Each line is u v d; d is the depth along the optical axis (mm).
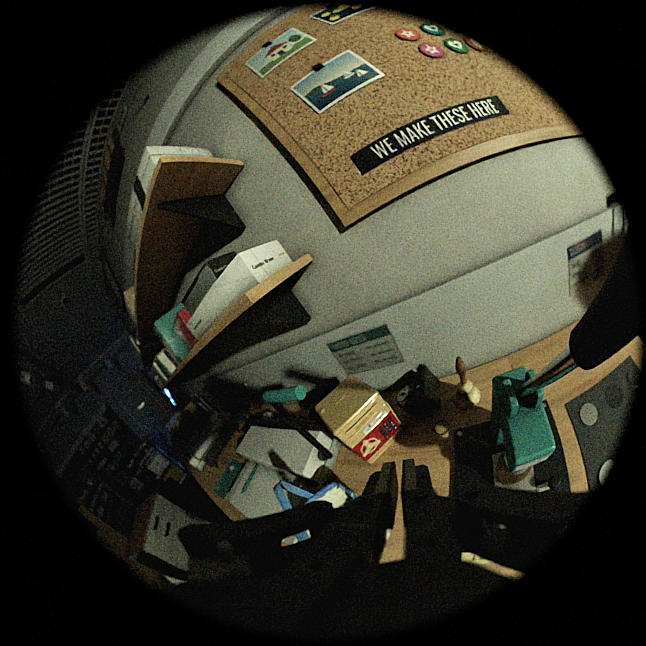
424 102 163
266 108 241
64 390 1279
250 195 412
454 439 331
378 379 607
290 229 440
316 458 439
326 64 143
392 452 418
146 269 415
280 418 850
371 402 385
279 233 454
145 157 178
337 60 131
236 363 903
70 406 1318
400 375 567
